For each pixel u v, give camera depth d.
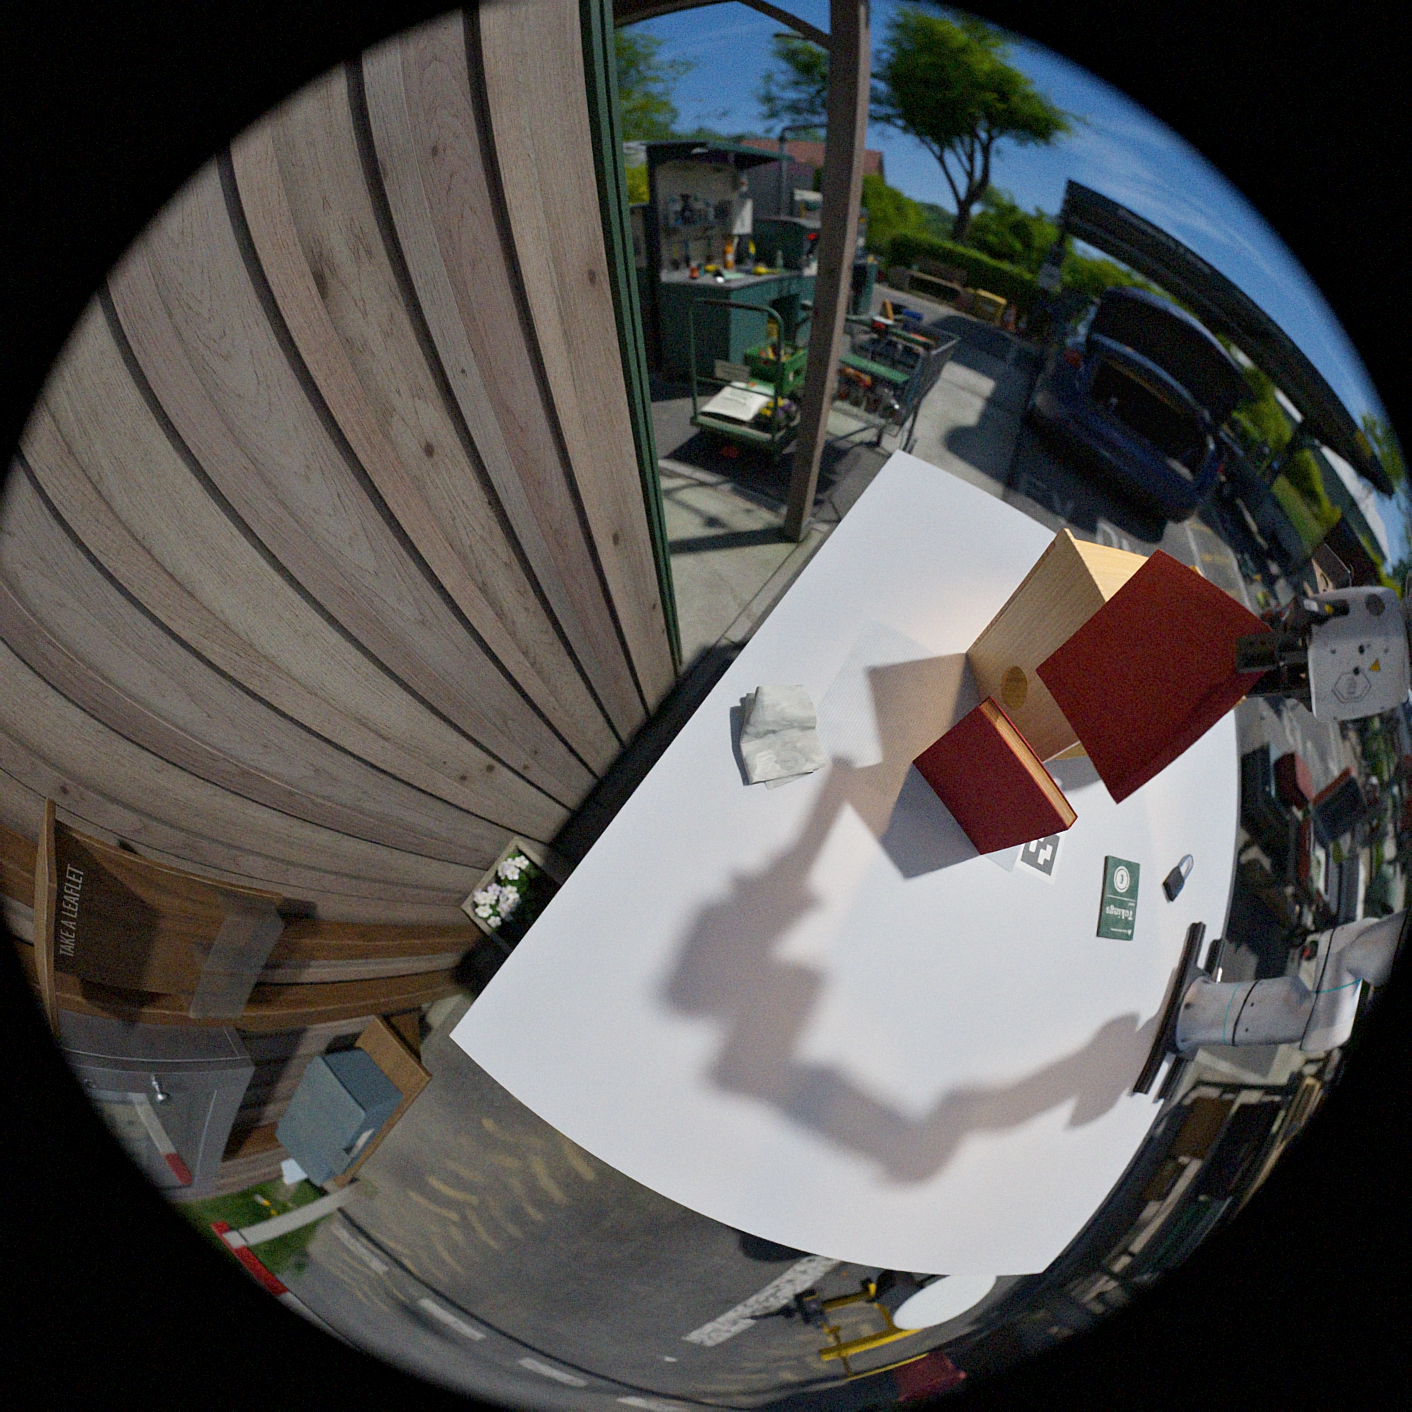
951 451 2.512
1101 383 2.193
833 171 0.590
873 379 1.715
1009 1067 0.412
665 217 1.763
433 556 0.520
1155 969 0.429
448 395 0.404
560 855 1.374
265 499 0.270
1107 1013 0.417
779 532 2.077
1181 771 0.596
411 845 0.757
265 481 0.266
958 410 2.855
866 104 0.339
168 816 0.259
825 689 0.705
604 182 0.322
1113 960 0.459
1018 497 2.305
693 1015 0.493
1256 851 1.126
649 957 0.530
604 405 0.632
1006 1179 0.302
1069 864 0.548
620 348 0.610
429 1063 1.042
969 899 0.543
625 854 0.595
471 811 0.901
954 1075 0.422
